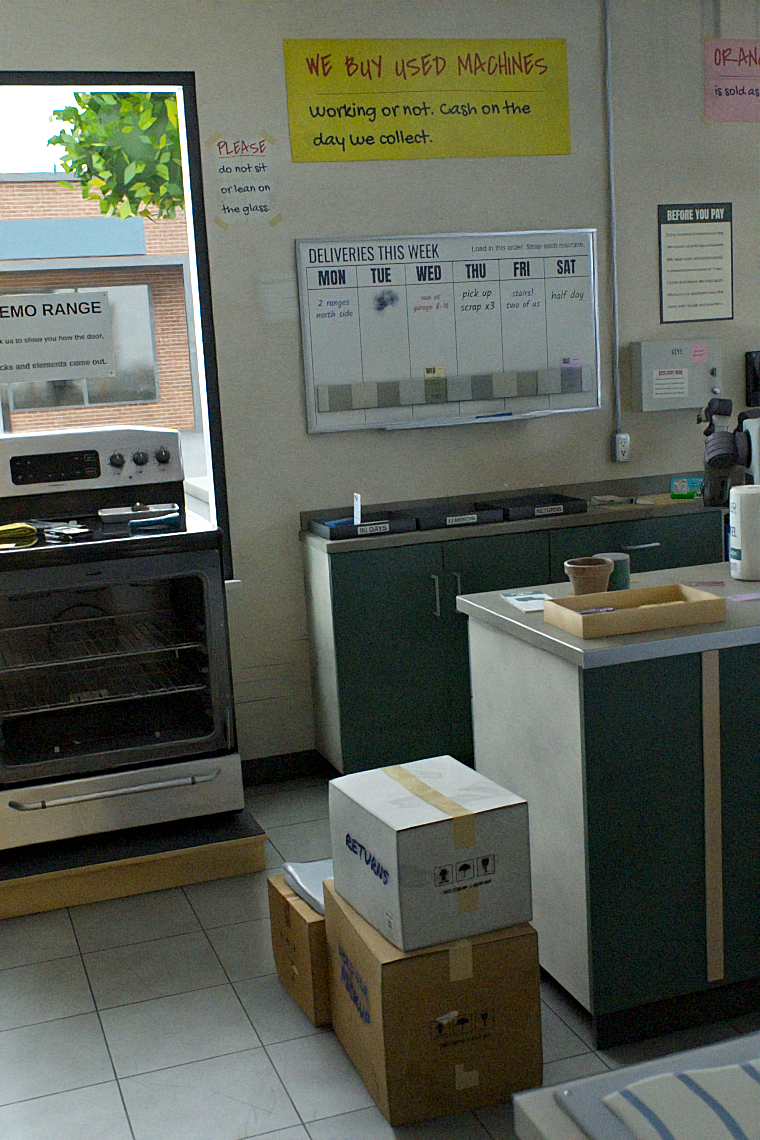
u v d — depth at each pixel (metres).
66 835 3.905
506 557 4.642
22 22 4.212
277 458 4.678
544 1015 3.107
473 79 4.709
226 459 4.620
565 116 4.840
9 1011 3.275
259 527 4.692
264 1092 2.859
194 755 4.357
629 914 2.886
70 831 3.908
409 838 2.637
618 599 3.034
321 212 4.606
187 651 4.276
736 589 3.216
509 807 2.722
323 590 4.546
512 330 4.883
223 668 4.043
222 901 3.843
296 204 4.574
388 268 4.698
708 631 2.812
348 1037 2.968
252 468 4.654
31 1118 2.813
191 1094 2.867
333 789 2.916
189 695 4.407
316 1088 2.862
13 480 4.258
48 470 4.292
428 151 4.693
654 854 2.885
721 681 2.879
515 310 4.876
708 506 4.595
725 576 3.381
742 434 4.258
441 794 2.814
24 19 4.213
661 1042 2.962
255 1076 2.922
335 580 4.451
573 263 4.924
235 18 4.421
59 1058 3.045
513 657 3.092
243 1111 2.793
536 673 2.982
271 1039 3.072
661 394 5.038
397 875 2.638
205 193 4.470
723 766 2.911
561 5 4.781
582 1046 2.965
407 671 4.582
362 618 4.501
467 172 4.755
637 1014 2.966
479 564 4.613
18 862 3.907
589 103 4.869
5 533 4.009
